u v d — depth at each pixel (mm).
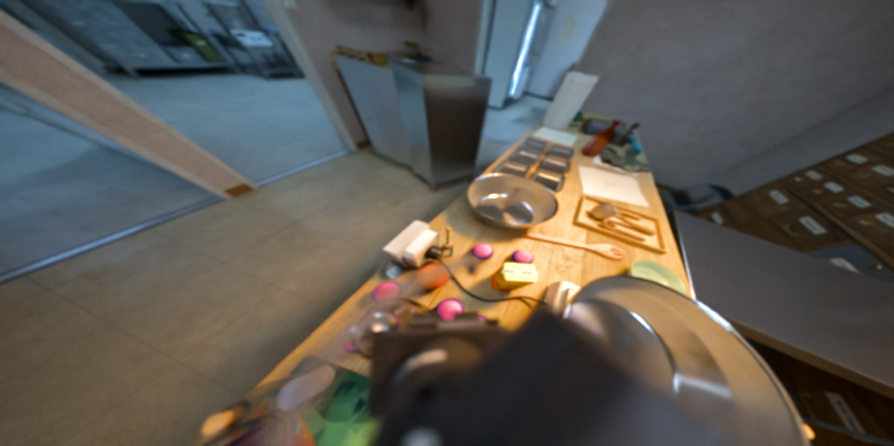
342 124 1765
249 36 2694
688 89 1647
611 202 643
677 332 265
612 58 1652
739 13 1269
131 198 1249
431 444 61
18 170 1268
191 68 2935
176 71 2801
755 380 203
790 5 1187
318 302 992
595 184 709
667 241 544
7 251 944
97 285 903
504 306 346
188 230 1156
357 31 1482
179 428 660
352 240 1277
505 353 60
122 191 1275
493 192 558
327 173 1715
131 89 2239
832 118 1494
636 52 1574
